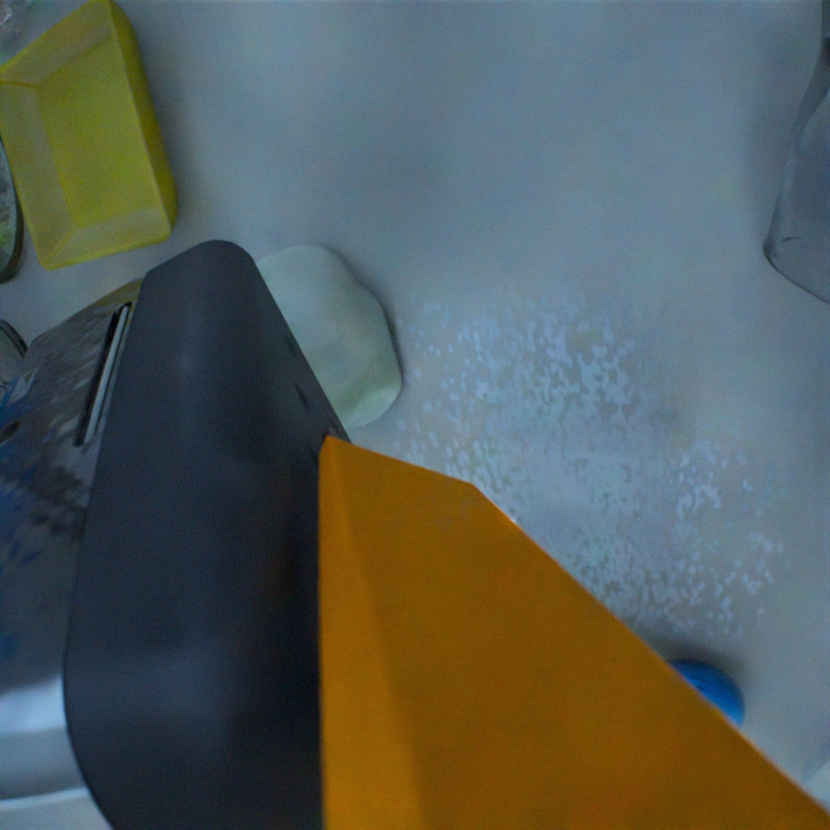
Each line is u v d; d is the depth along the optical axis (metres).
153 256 0.244
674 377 0.171
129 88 0.186
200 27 0.187
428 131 0.172
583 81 0.147
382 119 0.176
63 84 0.219
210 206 0.219
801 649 0.187
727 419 0.169
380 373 0.204
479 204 0.175
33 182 0.238
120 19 0.181
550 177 0.163
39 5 0.213
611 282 0.168
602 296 0.171
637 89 0.142
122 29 0.182
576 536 0.210
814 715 0.196
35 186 0.239
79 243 0.243
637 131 0.147
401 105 0.172
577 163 0.158
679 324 0.164
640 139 0.147
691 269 0.156
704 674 0.195
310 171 0.195
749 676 0.202
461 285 0.189
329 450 0.054
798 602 0.181
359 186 0.189
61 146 0.234
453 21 0.154
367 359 0.196
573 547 0.212
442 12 0.154
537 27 0.145
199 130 0.206
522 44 0.149
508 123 0.161
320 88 0.180
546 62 0.149
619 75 0.142
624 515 0.198
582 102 0.150
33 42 0.196
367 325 0.196
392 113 0.174
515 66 0.153
